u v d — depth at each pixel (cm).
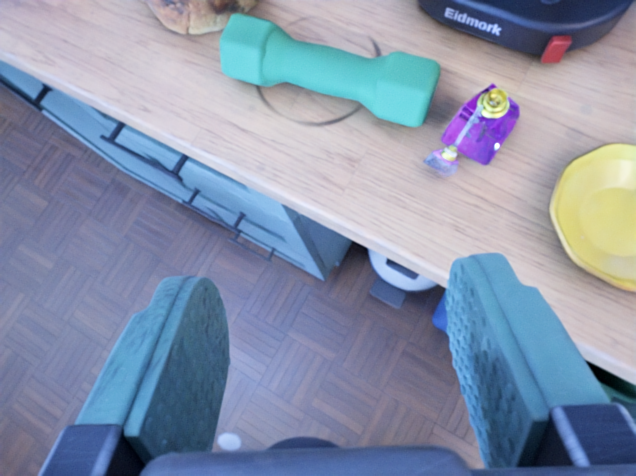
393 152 32.1
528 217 29.7
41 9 40.1
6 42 39.6
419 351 112.9
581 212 28.9
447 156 29.2
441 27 34.5
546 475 5.4
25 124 147.3
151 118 35.5
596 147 28.3
